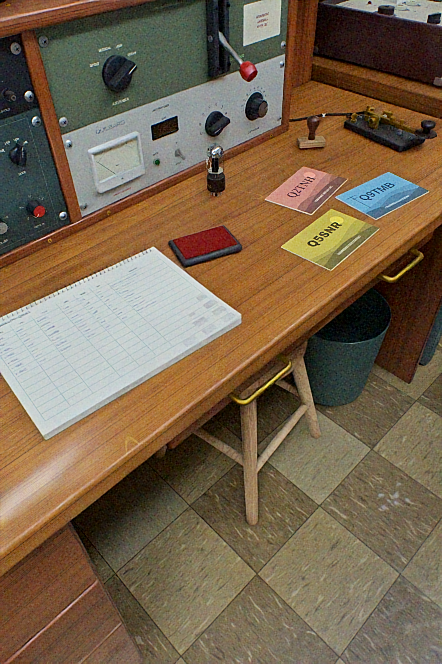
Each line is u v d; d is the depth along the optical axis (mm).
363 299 1438
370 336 1466
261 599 1107
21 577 526
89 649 750
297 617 1081
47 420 536
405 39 1121
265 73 932
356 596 1108
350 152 982
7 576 508
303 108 1140
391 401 1480
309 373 1395
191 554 1179
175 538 1206
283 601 1104
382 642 1045
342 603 1098
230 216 829
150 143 825
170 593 1120
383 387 1517
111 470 508
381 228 796
